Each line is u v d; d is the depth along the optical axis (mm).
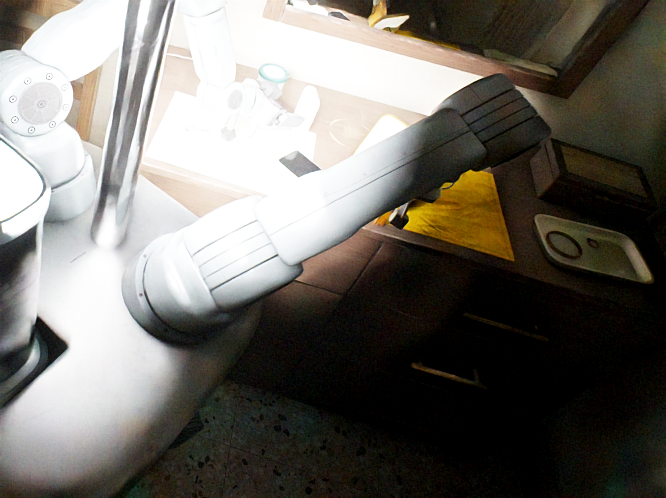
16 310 626
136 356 751
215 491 1515
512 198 1310
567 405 1643
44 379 710
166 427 701
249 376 1647
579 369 1289
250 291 642
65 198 880
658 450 1330
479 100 646
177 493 1497
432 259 1194
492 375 1377
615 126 1413
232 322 809
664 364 1383
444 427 1562
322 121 1414
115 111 704
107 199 800
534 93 1412
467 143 644
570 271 1170
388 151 658
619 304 1128
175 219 934
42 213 545
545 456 1652
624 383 1477
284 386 1634
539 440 1690
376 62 1465
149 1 594
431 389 1471
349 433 1682
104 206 812
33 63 829
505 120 634
